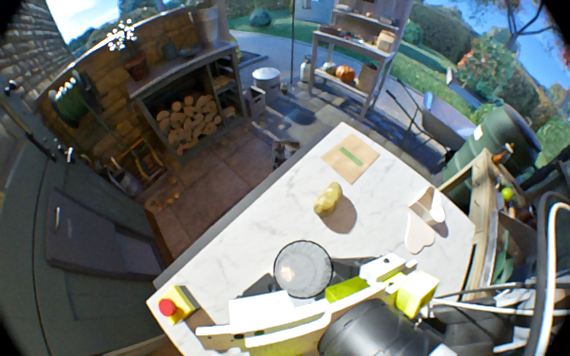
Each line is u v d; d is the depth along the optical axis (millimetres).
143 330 388
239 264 363
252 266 362
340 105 2071
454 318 99
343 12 1255
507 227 330
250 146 1696
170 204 1369
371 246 379
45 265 170
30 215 176
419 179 477
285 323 80
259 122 1882
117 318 324
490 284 256
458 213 406
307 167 499
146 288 612
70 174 472
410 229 389
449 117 1344
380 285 90
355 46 1304
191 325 280
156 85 907
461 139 1053
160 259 930
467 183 856
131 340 302
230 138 1760
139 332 363
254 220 419
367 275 123
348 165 502
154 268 816
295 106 2038
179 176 1521
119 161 1295
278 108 2016
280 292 109
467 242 351
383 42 1163
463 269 311
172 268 350
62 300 167
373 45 1330
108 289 385
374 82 1440
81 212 446
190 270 349
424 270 332
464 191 903
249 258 371
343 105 2074
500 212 348
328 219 419
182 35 1063
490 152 619
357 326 67
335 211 429
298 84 2337
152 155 1377
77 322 169
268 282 138
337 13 1392
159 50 1004
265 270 357
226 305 313
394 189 459
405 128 1894
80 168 565
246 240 393
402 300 88
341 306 79
